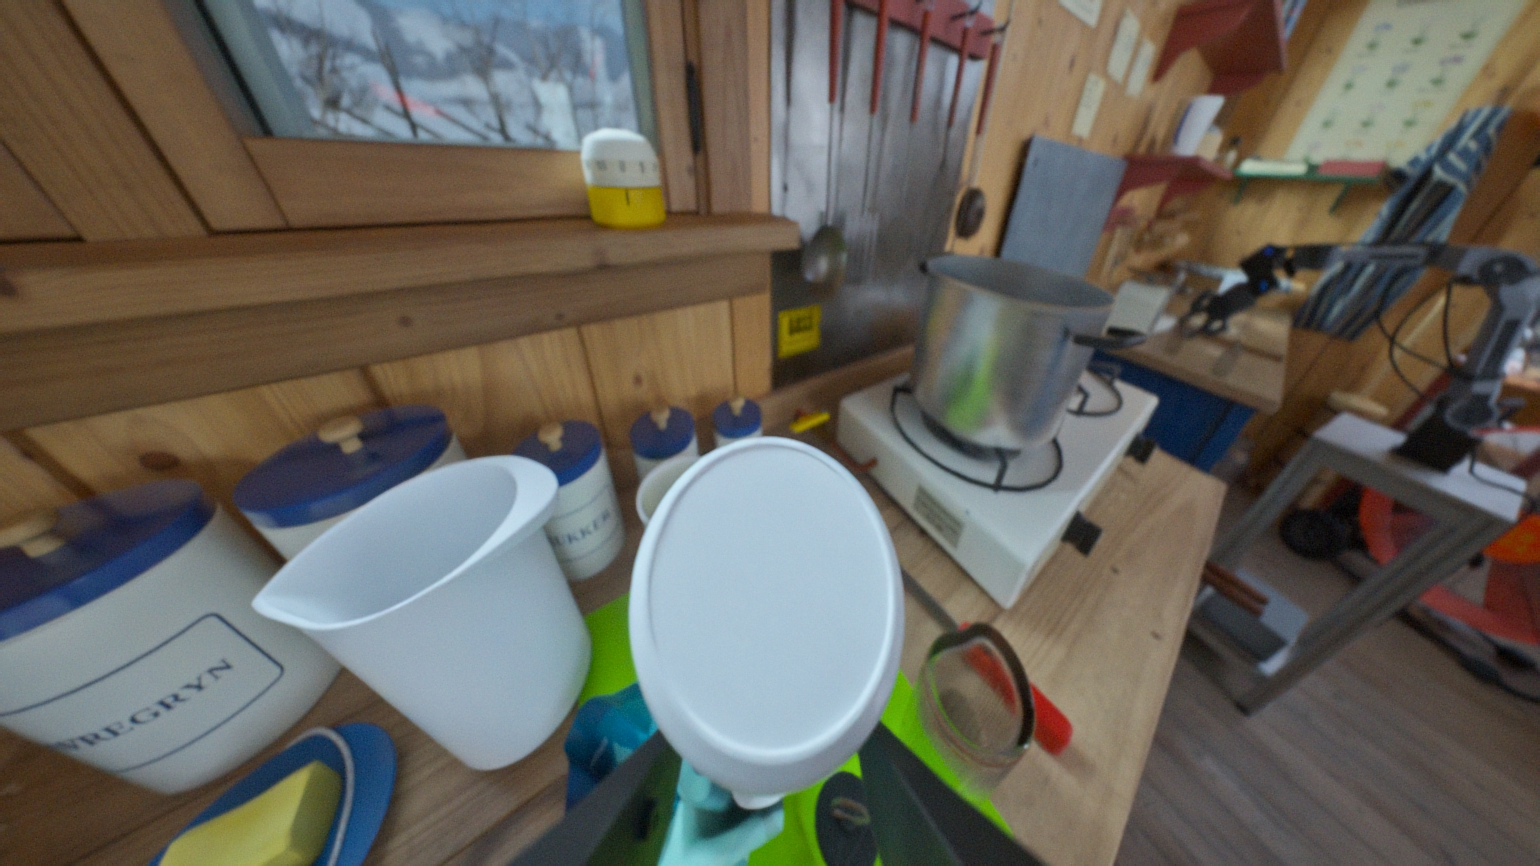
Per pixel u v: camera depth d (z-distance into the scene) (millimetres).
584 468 331
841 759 77
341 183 252
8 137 178
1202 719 1117
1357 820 940
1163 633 359
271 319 247
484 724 218
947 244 735
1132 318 1219
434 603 174
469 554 264
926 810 66
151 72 196
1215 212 2011
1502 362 743
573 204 342
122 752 204
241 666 234
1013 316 326
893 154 551
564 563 356
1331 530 1550
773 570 99
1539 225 1308
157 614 201
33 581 175
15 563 181
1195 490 538
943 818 64
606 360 418
